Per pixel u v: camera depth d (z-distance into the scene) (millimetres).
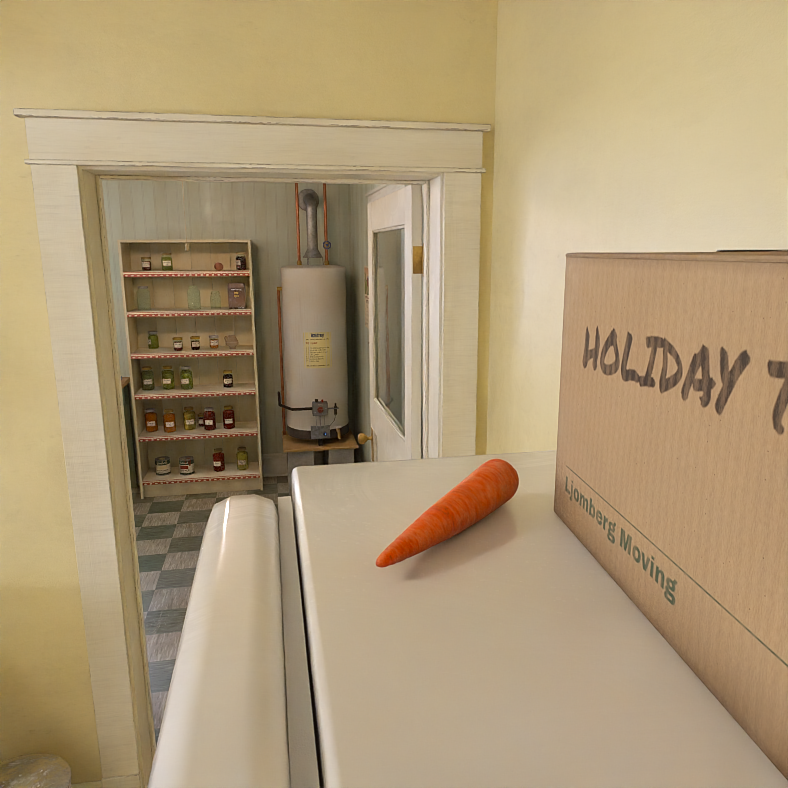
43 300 1771
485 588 403
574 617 371
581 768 263
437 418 2066
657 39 1111
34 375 1806
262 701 314
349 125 1793
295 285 4685
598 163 1325
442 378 2015
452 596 394
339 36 1776
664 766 264
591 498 441
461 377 2025
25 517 1880
